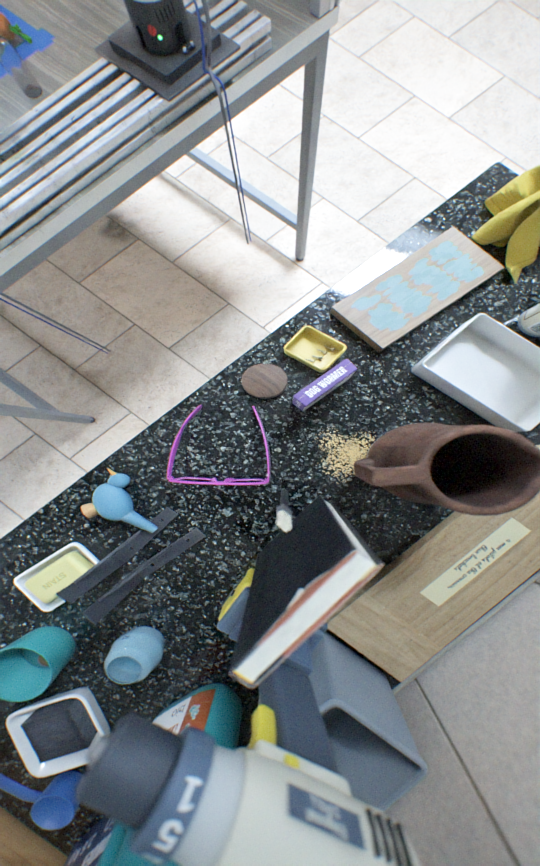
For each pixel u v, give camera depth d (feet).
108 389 4.441
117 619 1.390
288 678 0.898
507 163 4.583
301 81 4.657
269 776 0.588
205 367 4.451
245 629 0.807
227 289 4.506
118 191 1.984
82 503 1.416
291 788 0.578
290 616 0.688
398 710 1.170
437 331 1.448
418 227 1.473
